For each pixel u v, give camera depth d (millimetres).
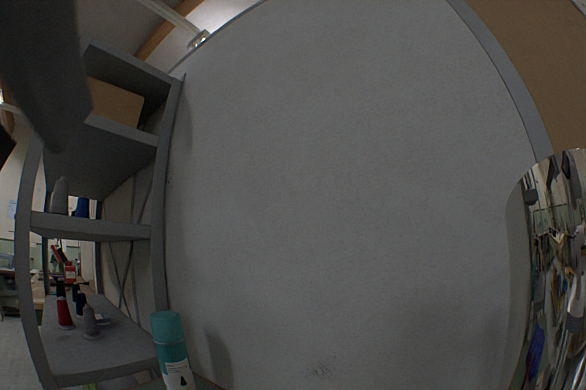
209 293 408
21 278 153
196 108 542
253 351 337
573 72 131
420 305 234
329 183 320
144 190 638
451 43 251
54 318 362
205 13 1364
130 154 537
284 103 386
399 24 298
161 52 1650
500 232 200
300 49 394
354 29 341
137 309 594
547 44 155
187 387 280
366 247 281
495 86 215
